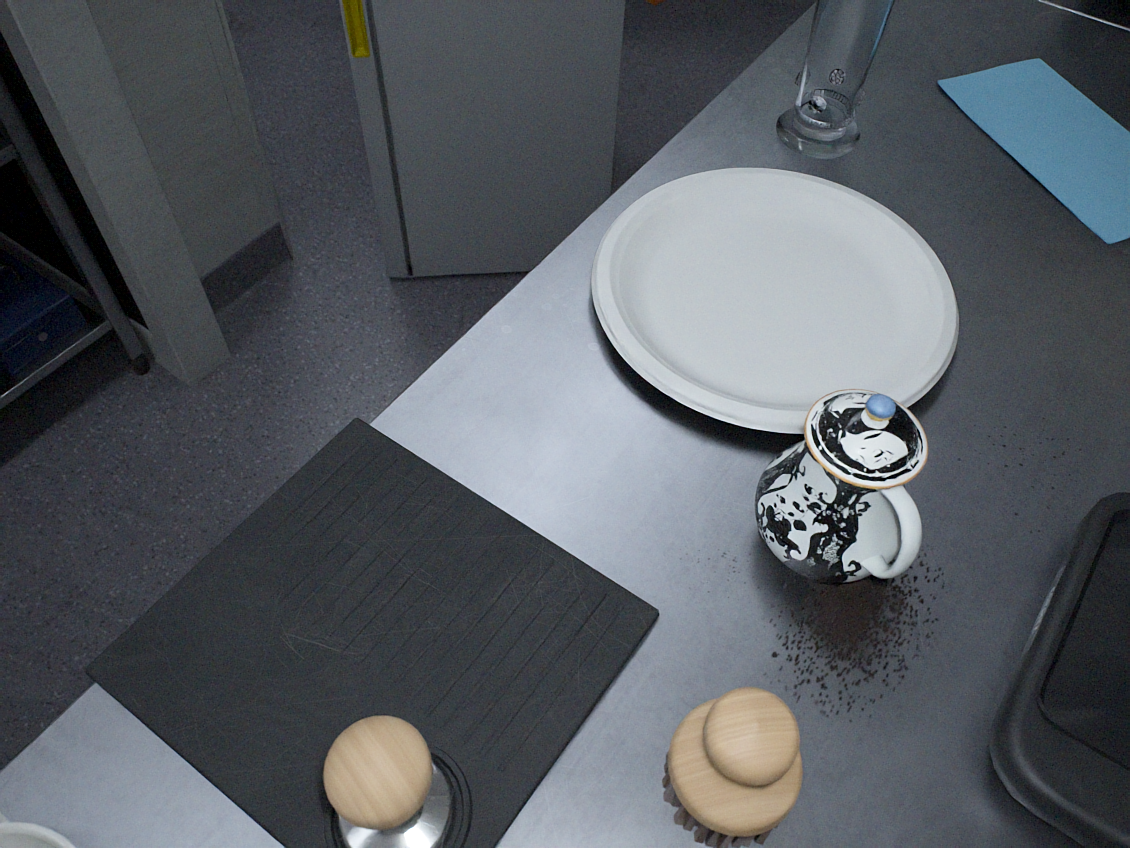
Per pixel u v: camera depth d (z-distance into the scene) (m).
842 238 0.710
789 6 2.617
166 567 1.527
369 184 2.114
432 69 1.546
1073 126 0.800
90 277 1.555
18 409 1.711
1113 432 0.607
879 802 0.464
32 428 1.687
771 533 0.510
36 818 0.450
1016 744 0.448
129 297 1.644
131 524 1.573
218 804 0.456
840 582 0.510
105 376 1.763
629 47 2.474
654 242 0.699
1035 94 0.828
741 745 0.393
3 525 1.566
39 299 1.558
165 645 0.498
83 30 1.239
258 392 1.749
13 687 1.401
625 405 0.610
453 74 1.557
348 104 2.293
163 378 1.763
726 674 0.502
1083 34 0.894
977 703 0.496
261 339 1.828
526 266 1.925
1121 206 0.739
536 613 0.513
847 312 0.664
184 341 1.675
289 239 2.000
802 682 0.500
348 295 1.905
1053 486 0.580
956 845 0.453
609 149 1.707
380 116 1.610
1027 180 0.760
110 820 0.450
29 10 1.169
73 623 1.465
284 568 0.526
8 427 1.687
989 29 0.896
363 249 1.987
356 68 1.533
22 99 1.338
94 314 1.641
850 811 0.461
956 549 0.552
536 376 0.623
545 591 0.522
